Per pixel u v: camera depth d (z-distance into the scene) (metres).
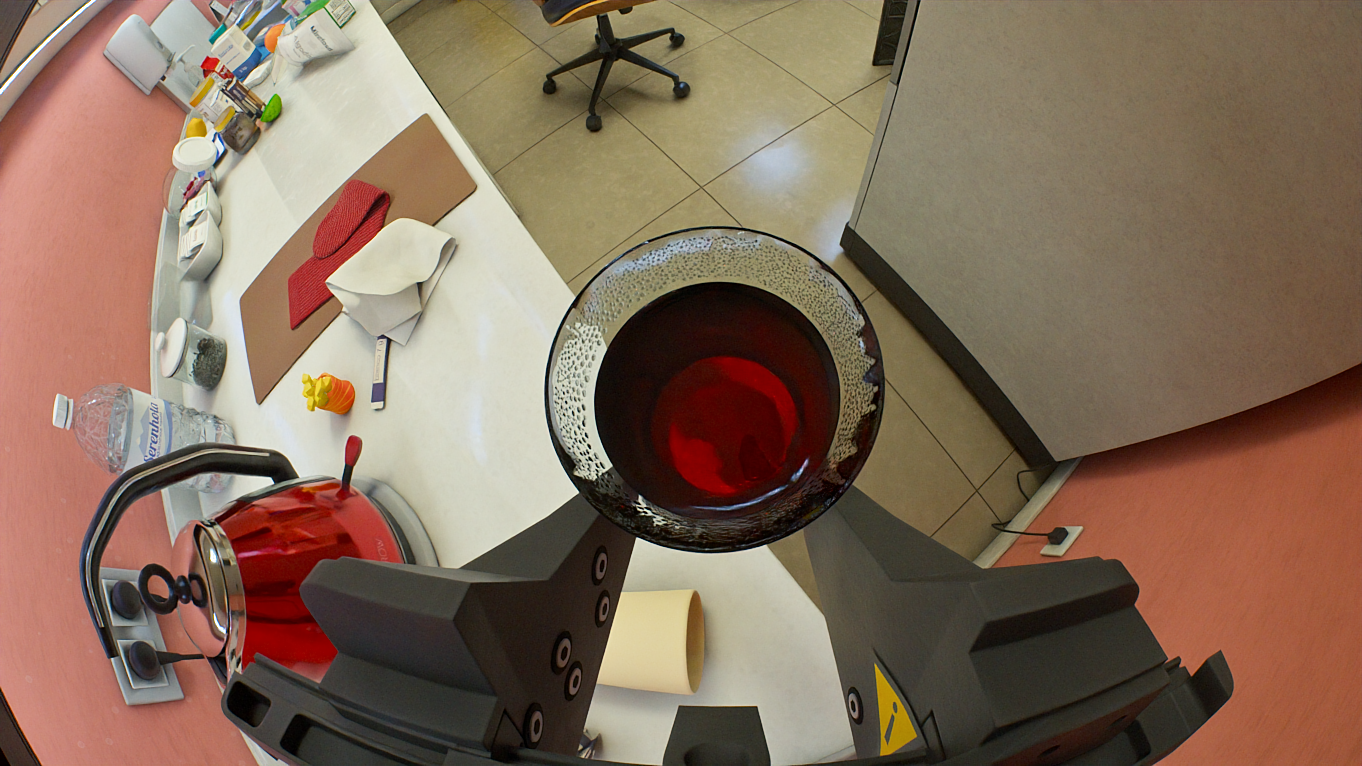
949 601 0.050
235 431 0.438
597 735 0.313
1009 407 1.046
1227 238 0.322
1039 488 1.092
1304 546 0.187
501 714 0.051
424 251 0.441
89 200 0.325
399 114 0.541
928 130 0.733
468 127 1.710
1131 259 0.504
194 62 0.760
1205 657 0.251
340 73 0.625
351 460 0.349
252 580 0.206
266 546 0.228
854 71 1.556
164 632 0.255
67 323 0.258
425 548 0.359
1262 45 0.135
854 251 1.271
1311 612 0.126
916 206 0.914
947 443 1.168
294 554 0.242
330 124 0.574
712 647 0.326
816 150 1.464
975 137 0.649
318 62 0.667
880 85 1.524
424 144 0.506
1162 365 0.535
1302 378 0.259
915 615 0.058
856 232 1.196
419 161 0.498
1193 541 0.417
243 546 0.214
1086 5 0.320
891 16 1.318
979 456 1.146
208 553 0.188
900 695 0.059
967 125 0.646
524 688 0.060
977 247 0.827
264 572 0.216
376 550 0.306
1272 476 0.313
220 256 0.533
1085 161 0.486
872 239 1.152
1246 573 0.270
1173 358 0.505
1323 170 0.133
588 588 0.086
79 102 0.260
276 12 0.996
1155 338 0.527
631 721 0.314
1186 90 0.272
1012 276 0.784
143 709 0.159
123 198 0.427
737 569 0.341
